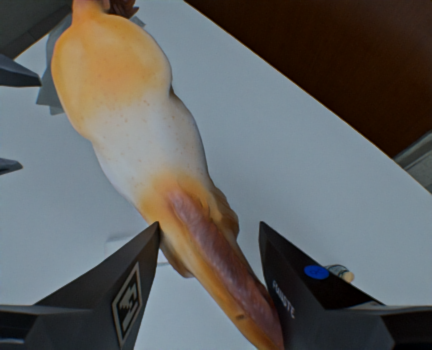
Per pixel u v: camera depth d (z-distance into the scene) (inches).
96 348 2.76
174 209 4.64
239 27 36.52
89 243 20.55
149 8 28.07
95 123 4.55
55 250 20.35
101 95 4.41
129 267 3.51
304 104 24.54
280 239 4.18
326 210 21.50
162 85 4.66
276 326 3.88
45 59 25.98
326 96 33.61
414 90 24.54
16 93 24.75
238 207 21.51
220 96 24.74
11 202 21.47
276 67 36.56
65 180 22.10
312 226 21.10
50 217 21.14
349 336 2.29
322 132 23.67
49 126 23.64
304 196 21.85
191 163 5.12
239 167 22.59
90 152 22.89
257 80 25.31
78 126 4.67
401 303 19.27
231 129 23.70
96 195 21.73
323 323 2.73
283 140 23.40
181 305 19.26
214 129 23.69
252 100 24.64
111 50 4.50
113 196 21.72
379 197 21.87
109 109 4.47
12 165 5.36
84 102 4.46
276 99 24.68
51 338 2.05
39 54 26.20
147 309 19.16
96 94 4.41
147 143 4.70
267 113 24.22
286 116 24.14
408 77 24.16
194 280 19.79
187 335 18.66
